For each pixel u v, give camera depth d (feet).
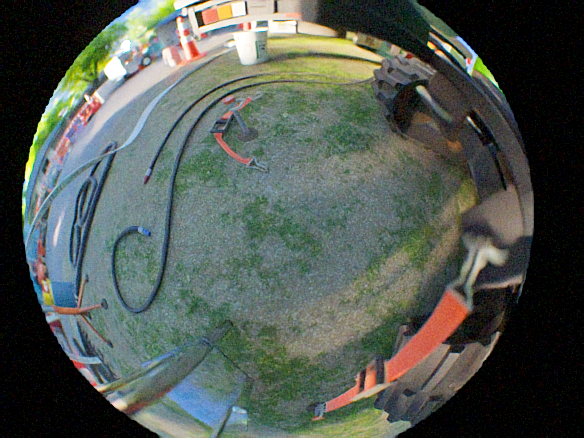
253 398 0.971
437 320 0.307
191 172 1.941
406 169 1.893
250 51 2.720
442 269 1.376
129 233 1.688
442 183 1.811
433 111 0.429
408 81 1.049
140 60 6.423
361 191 1.789
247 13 1.456
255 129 2.153
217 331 1.060
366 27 0.167
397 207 1.708
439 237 1.532
